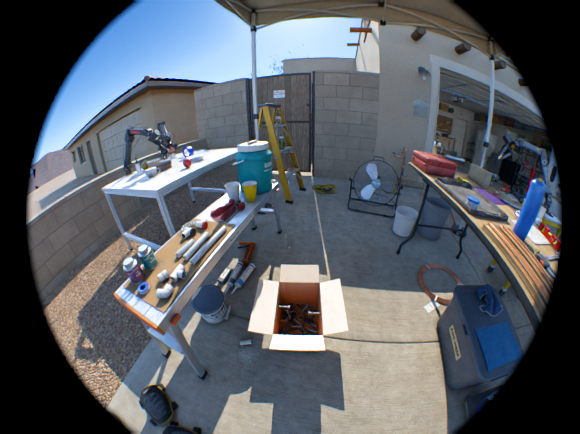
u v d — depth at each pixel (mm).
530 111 1223
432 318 877
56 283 823
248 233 1759
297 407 559
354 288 1173
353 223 1879
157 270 632
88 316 731
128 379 503
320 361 764
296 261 1425
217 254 766
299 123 2856
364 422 460
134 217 2029
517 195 2578
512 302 734
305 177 3167
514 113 2115
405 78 2004
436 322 845
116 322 790
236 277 1243
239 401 570
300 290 1007
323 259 1437
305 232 1761
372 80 2178
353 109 2493
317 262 1410
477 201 540
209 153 1742
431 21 723
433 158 954
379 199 2386
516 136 3246
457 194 708
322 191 2618
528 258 266
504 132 3850
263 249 1554
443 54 1555
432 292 1050
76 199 1135
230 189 1099
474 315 559
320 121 2720
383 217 1972
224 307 967
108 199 1165
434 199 1624
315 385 654
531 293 184
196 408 497
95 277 1076
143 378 546
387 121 2438
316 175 3202
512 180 3634
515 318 614
